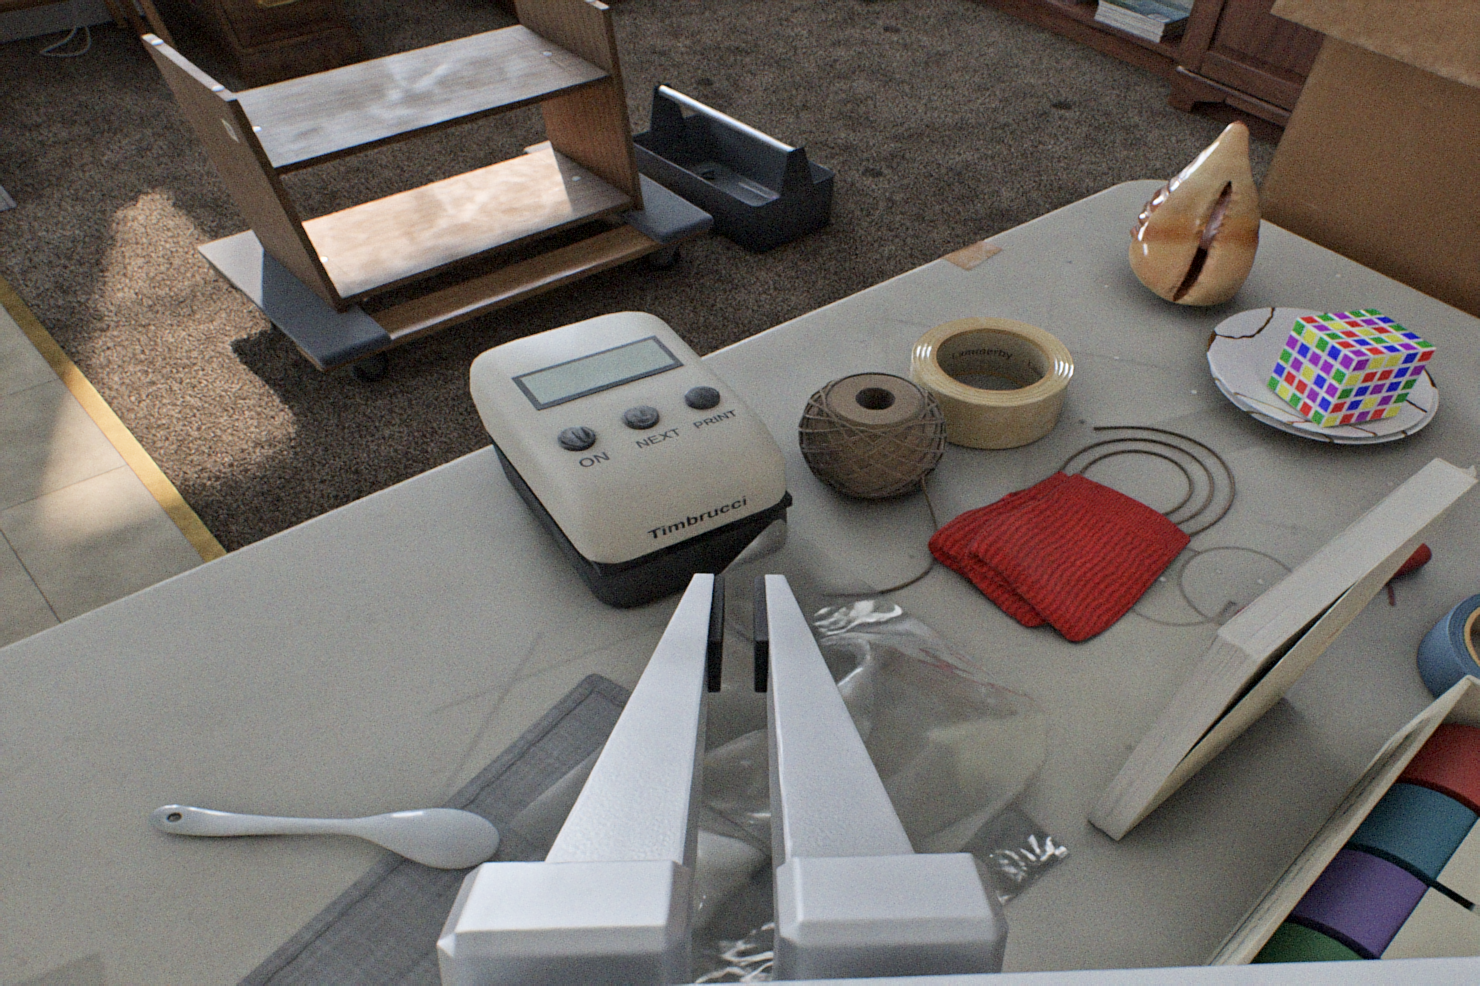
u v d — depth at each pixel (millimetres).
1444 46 710
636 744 117
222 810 508
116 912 473
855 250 2125
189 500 1588
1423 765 494
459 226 1826
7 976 452
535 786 522
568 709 552
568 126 1918
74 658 561
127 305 1899
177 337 1845
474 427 1726
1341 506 682
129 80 2462
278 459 1656
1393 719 573
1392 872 449
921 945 81
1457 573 647
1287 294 841
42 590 1461
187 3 2419
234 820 496
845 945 81
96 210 2094
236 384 1769
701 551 584
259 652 569
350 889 483
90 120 2329
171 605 588
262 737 535
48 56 2527
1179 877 507
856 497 668
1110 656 593
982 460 696
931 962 82
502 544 628
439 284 1980
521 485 616
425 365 1822
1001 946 84
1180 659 594
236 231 2066
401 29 2706
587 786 106
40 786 512
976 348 732
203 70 2510
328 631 581
